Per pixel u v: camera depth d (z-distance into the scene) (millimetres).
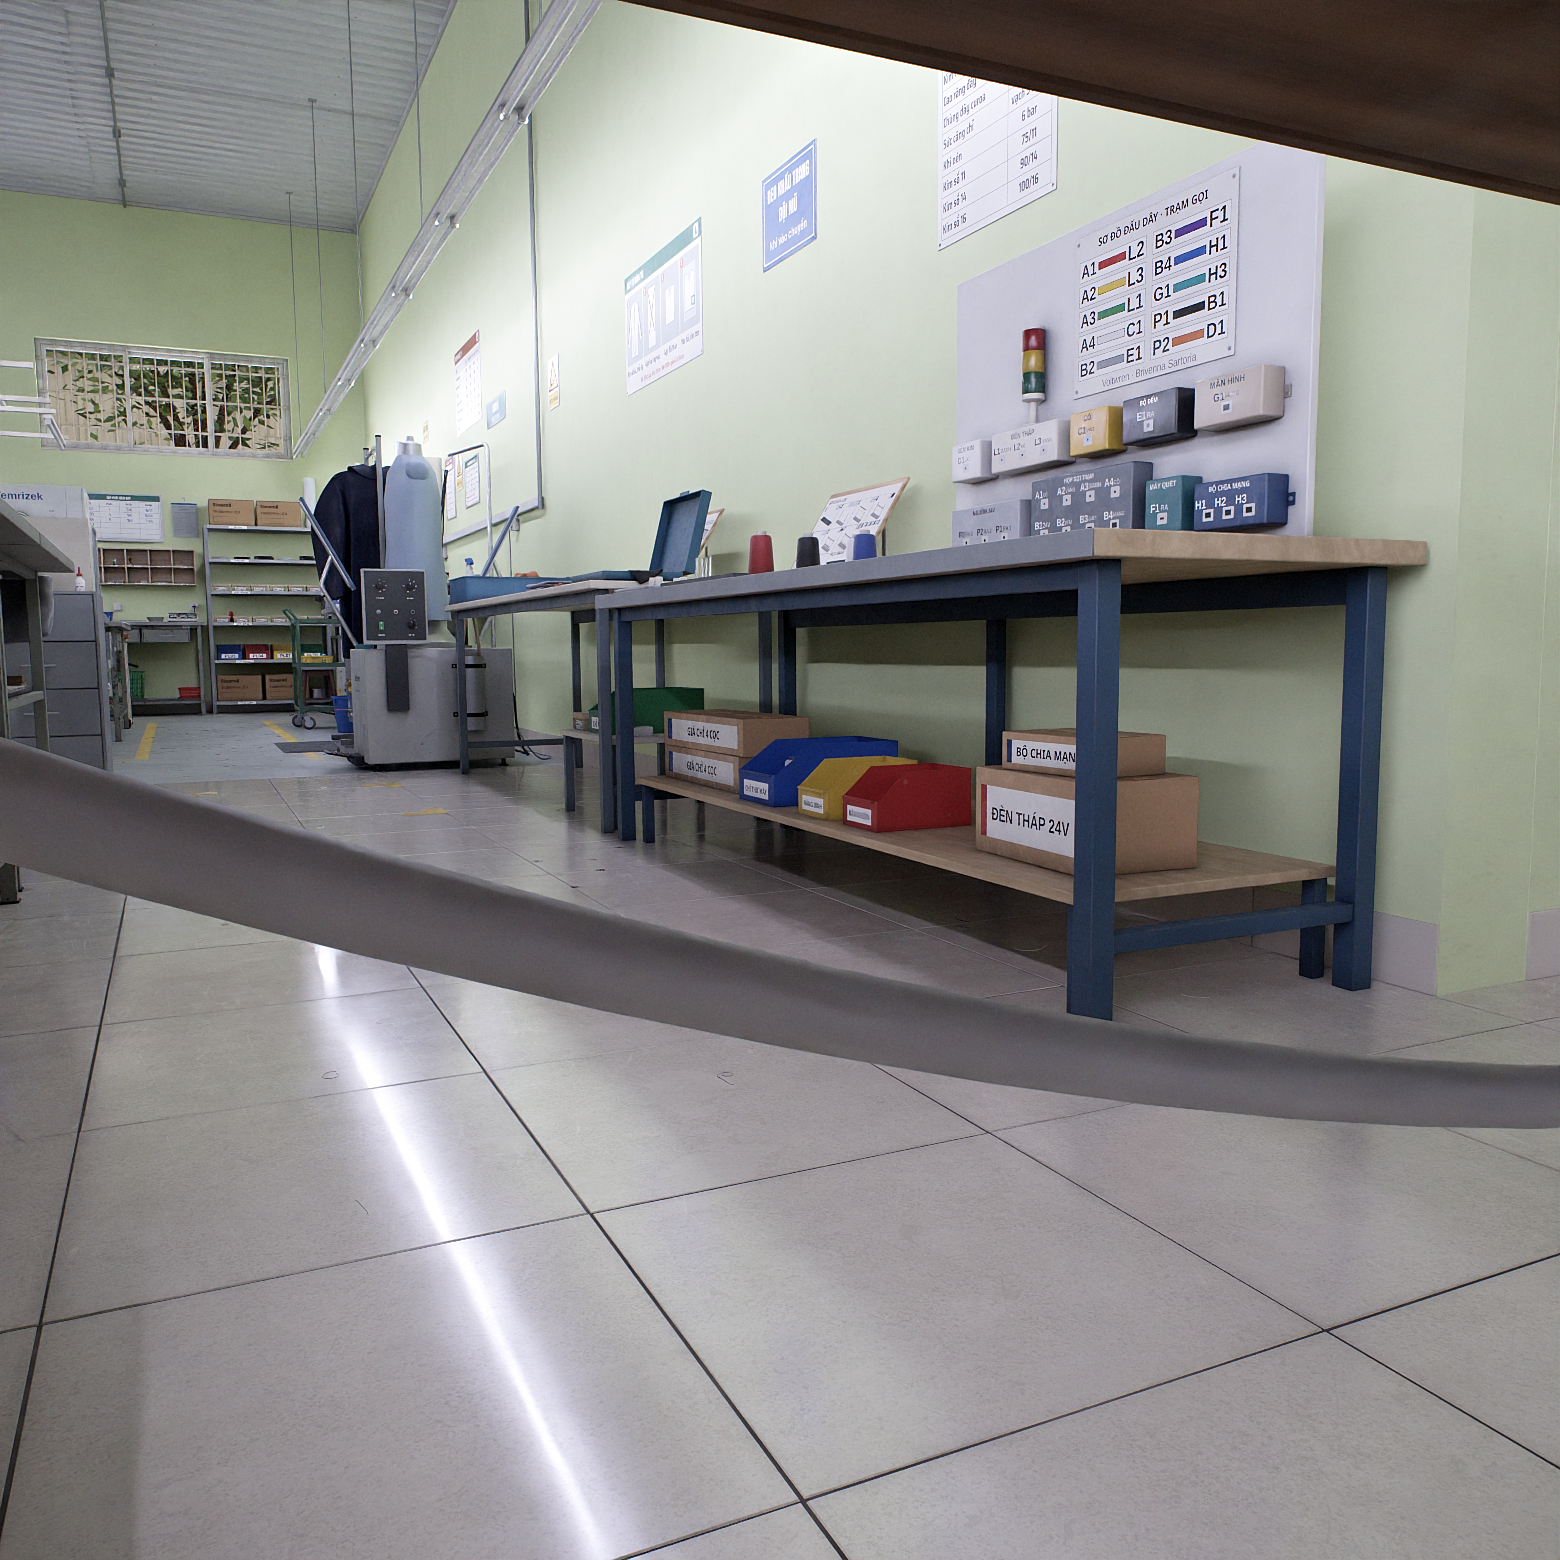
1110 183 2730
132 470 12115
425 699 6261
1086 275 2436
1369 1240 1251
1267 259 2042
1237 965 2328
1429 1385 1007
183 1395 1007
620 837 3915
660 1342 1078
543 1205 1346
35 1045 1913
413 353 10279
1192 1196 1354
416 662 6226
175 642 12030
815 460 4033
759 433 4401
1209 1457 919
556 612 6848
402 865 96
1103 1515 859
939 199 3318
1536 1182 1382
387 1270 1207
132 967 2382
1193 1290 1157
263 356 12562
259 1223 1309
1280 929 2065
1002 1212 1321
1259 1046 138
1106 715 1866
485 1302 1146
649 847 3774
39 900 3040
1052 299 2537
